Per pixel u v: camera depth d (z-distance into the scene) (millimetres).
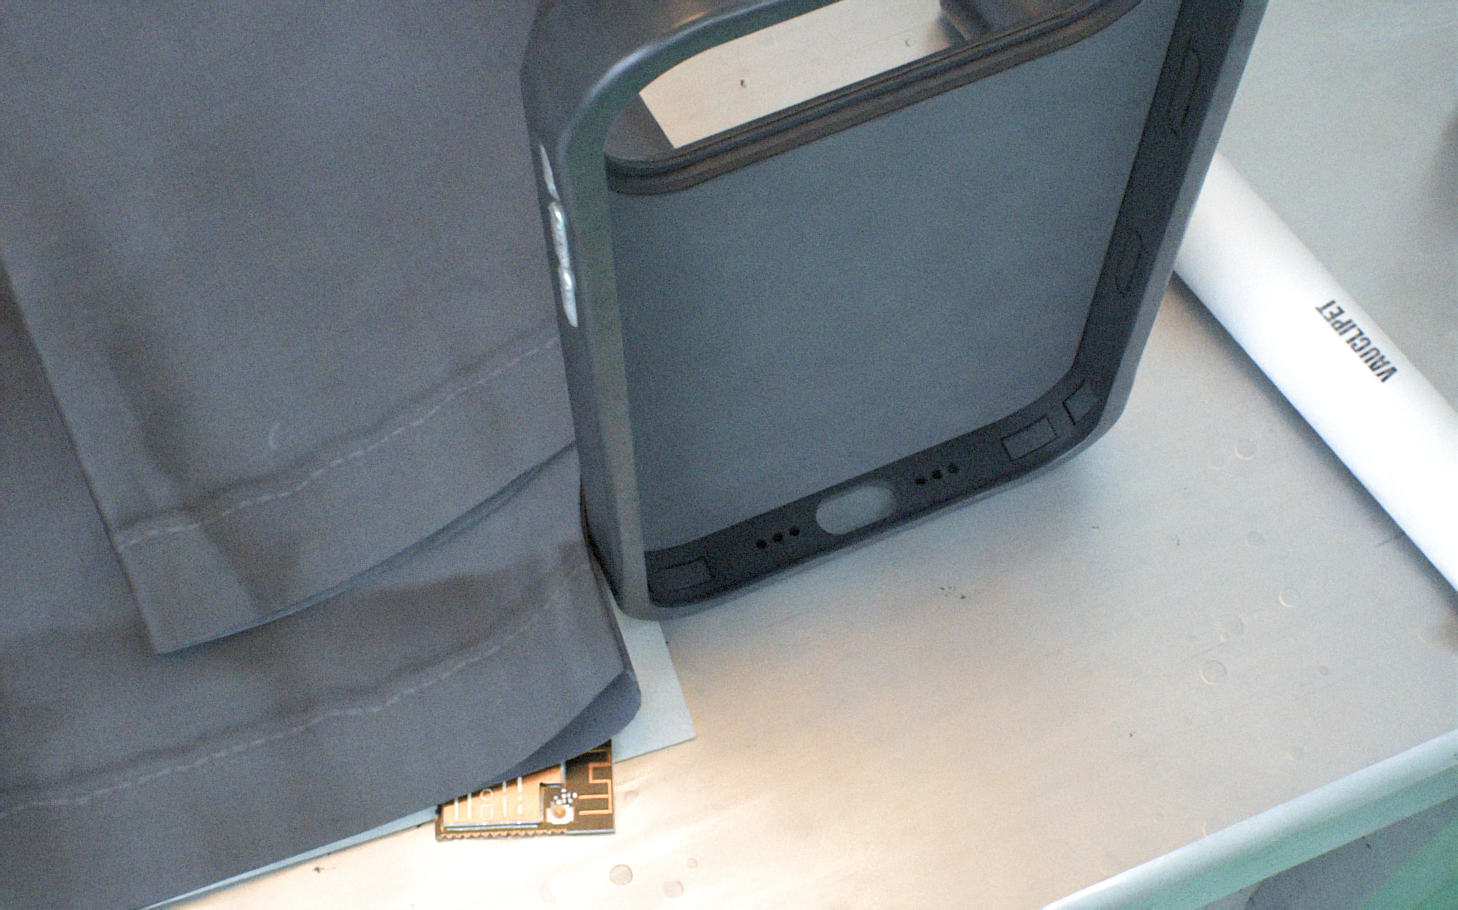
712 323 297
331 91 383
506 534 354
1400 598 360
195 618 352
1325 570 362
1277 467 369
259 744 349
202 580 355
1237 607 360
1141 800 349
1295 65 396
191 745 349
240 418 366
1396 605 360
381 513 357
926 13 401
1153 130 295
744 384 317
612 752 351
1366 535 364
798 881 345
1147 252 313
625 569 330
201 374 369
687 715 354
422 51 381
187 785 346
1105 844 347
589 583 336
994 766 351
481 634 351
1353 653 357
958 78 269
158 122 386
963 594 362
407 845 348
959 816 349
